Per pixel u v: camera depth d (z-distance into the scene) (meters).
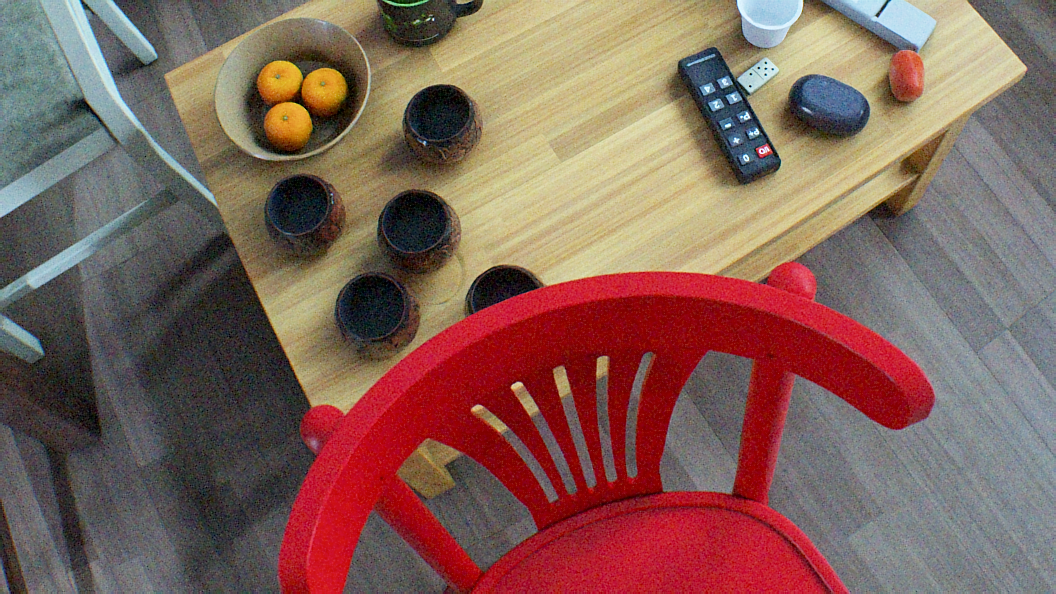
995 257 1.517
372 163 1.150
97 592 1.209
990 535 1.279
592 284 0.683
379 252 1.092
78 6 1.296
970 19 1.254
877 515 1.306
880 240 1.538
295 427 1.375
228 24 1.755
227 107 1.133
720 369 1.432
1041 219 1.549
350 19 1.257
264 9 1.772
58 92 1.146
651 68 1.218
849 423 1.383
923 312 1.472
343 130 1.154
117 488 1.303
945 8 1.264
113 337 1.436
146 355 1.424
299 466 1.343
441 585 1.255
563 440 0.819
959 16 1.257
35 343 1.394
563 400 1.408
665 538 0.895
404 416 0.646
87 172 1.592
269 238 1.098
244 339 1.446
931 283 1.497
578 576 0.874
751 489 0.892
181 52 1.723
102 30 1.748
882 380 0.626
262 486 1.323
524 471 0.821
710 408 1.400
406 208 1.100
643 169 1.147
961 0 1.270
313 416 0.628
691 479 1.343
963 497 1.314
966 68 1.216
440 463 1.213
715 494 0.914
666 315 0.692
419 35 1.207
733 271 1.357
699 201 1.126
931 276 1.503
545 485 1.339
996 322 1.459
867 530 1.295
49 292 1.471
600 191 1.133
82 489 1.296
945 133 1.323
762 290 0.670
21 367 1.185
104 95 1.135
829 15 1.258
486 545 1.290
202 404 1.387
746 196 1.129
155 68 1.705
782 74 1.213
